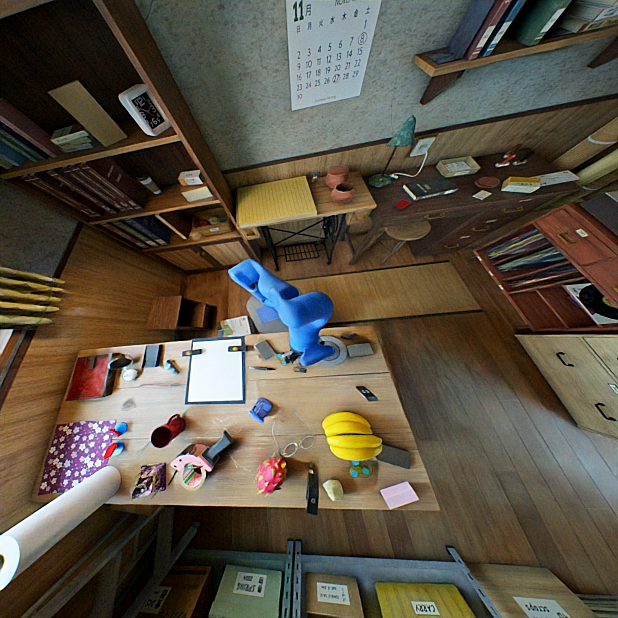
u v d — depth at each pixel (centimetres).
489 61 53.7
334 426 53.8
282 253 174.9
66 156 65.2
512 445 99.0
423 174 99.3
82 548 73.7
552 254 99.6
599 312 89.2
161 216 102.1
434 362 120.1
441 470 99.1
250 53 56.8
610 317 87.7
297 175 101.4
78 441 67.7
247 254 147.4
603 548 81.6
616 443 93.7
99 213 94.6
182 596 80.6
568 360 96.8
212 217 118.7
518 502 90.6
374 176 100.7
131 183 88.7
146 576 94.9
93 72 57.4
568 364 97.0
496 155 97.1
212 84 63.0
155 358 75.1
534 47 51.7
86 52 53.4
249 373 68.7
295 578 81.0
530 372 110.6
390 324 133.8
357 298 145.2
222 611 74.4
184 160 87.1
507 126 84.9
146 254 132.9
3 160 67.0
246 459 58.1
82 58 54.5
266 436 59.9
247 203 98.0
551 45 51.6
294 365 67.5
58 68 56.0
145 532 98.5
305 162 94.2
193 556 93.0
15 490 60.8
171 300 122.6
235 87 64.2
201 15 49.5
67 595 58.2
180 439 63.1
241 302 159.7
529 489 91.8
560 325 108.6
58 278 82.6
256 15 50.3
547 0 47.2
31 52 52.6
